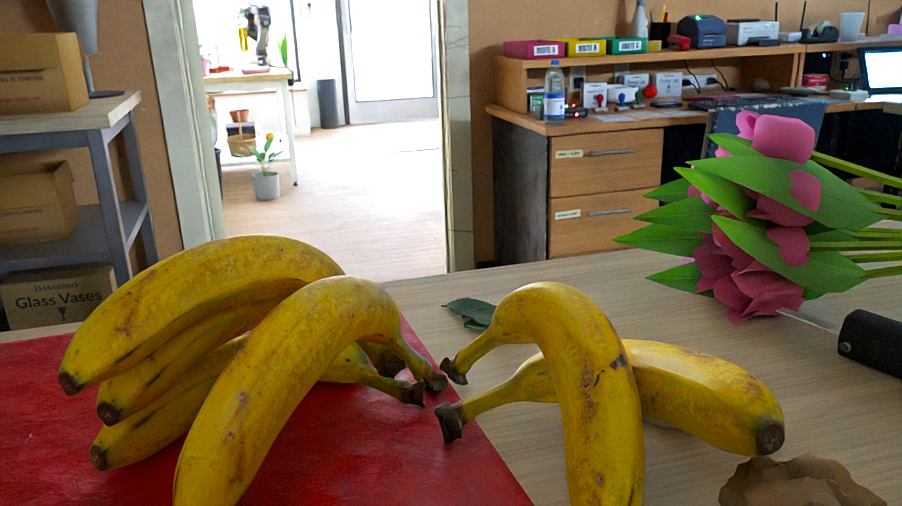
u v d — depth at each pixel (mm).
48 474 358
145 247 2559
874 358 430
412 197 4513
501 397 377
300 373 328
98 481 352
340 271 409
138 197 2500
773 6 3063
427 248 3549
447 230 3012
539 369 378
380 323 376
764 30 2834
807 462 284
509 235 2806
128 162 2458
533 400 381
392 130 7016
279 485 344
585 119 2414
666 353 335
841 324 493
